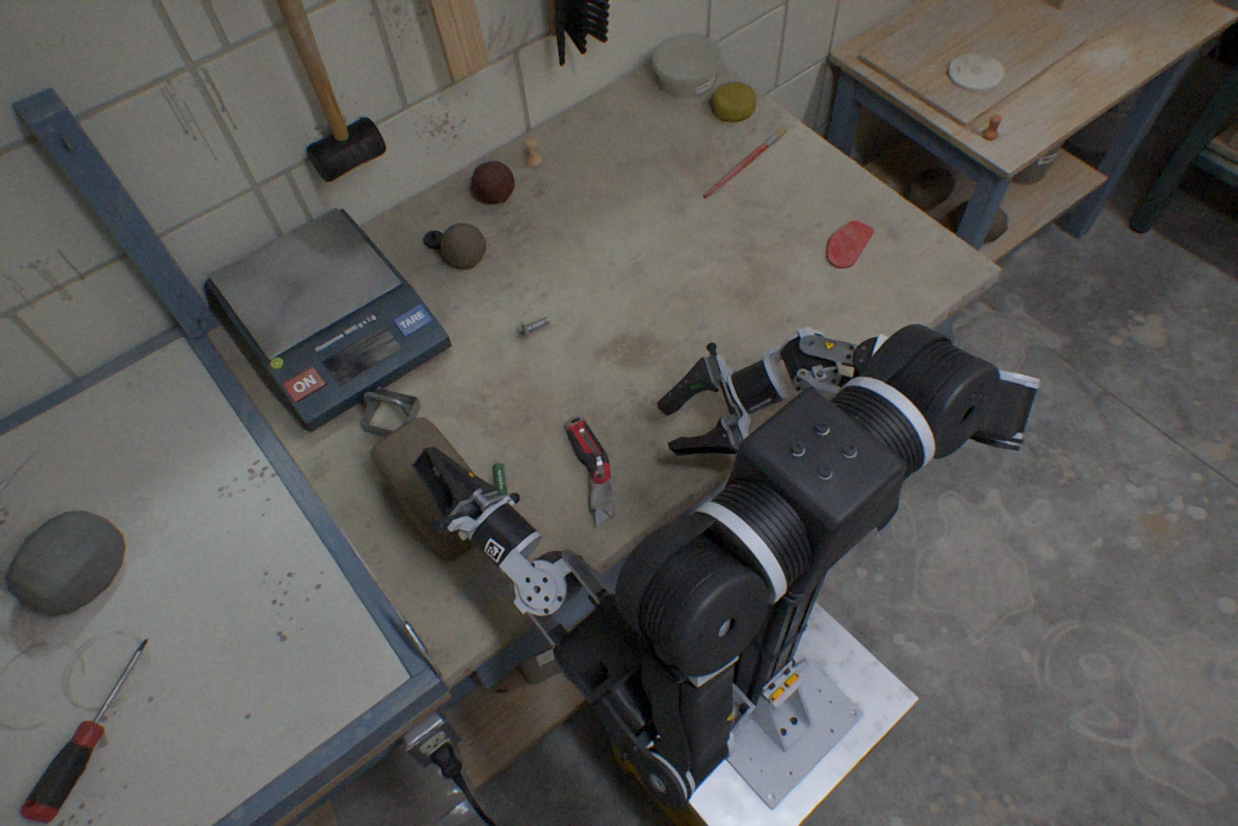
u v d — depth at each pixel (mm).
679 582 743
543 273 1403
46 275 1217
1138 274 2386
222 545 1197
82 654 1133
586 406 1274
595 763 1842
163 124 1174
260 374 1334
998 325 2330
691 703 810
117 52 1084
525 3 1394
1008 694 1868
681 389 1175
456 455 1156
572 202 1476
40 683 1118
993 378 847
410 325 1302
